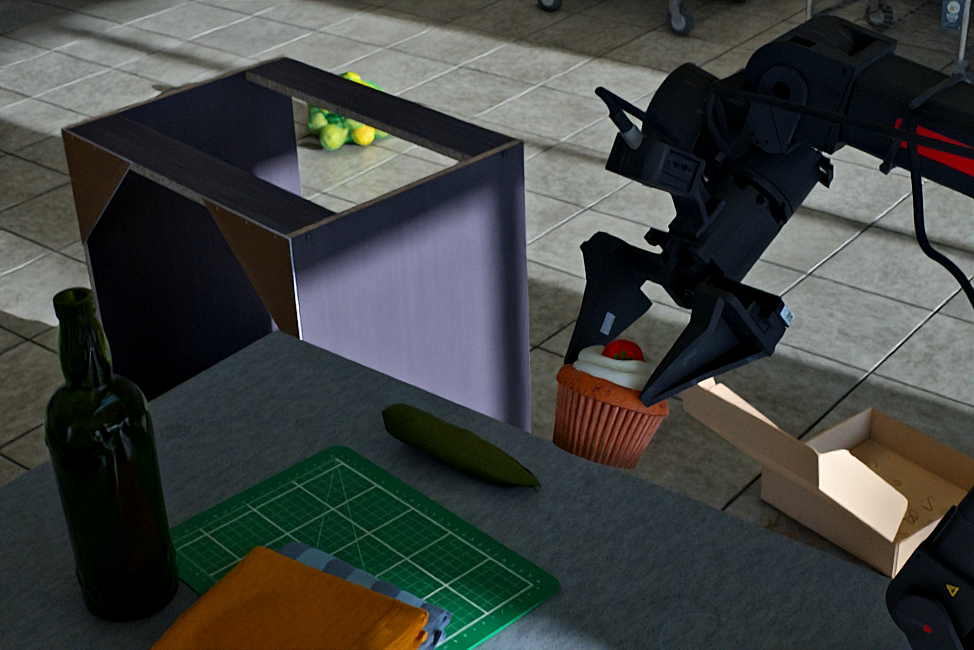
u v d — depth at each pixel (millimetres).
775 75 928
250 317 2820
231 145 2656
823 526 2748
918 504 2830
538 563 1277
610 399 938
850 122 858
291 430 1467
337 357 1583
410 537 1309
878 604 1216
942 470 2893
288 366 1571
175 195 2608
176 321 2701
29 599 1259
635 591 1241
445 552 1290
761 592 1234
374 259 2166
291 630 1183
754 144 958
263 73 2606
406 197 2169
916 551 1018
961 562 1005
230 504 1360
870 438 3021
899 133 838
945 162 893
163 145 2343
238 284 2773
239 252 2154
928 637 1029
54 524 1348
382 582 1236
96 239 2525
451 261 2281
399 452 1428
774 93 937
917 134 834
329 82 2556
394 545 1300
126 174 2523
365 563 1280
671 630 1198
